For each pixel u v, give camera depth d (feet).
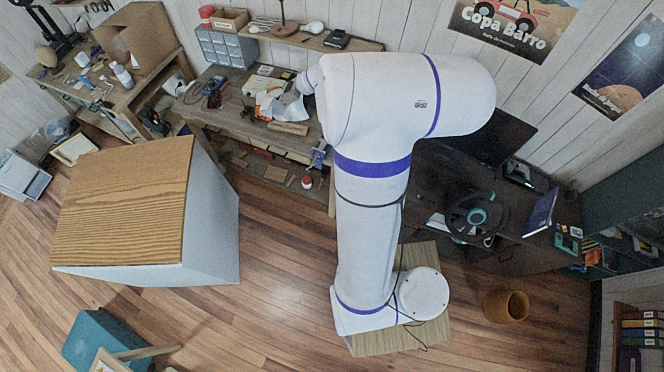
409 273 2.256
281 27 3.252
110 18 3.448
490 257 4.416
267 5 3.350
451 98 1.035
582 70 2.361
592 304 4.972
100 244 2.715
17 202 5.147
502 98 3.312
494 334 4.779
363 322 2.046
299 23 3.475
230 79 4.228
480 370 4.411
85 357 3.223
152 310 4.530
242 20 3.436
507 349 4.610
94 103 3.467
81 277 4.566
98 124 6.045
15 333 3.571
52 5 3.393
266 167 5.687
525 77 2.861
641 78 1.975
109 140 6.443
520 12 2.217
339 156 1.259
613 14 1.683
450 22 2.710
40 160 5.518
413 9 2.757
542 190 3.758
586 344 4.555
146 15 3.517
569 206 3.728
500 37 2.583
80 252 2.619
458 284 5.304
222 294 4.898
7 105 4.115
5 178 4.141
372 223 1.392
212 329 4.543
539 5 2.046
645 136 2.475
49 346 3.660
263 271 5.203
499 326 4.862
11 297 3.932
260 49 4.207
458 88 1.027
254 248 5.413
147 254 2.751
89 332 3.460
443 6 2.573
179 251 2.820
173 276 3.447
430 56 1.062
